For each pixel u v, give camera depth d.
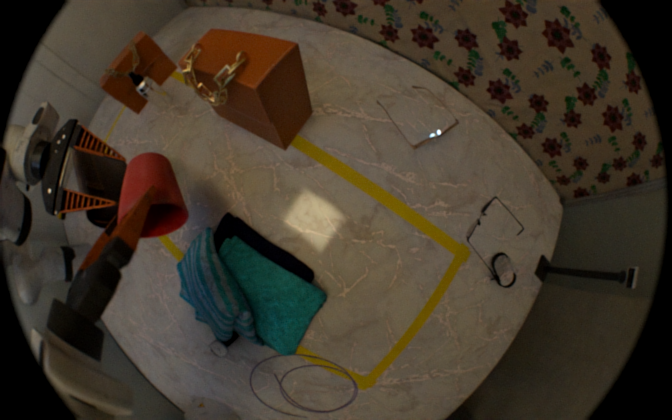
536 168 0.373
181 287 0.333
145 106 0.405
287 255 0.330
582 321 0.361
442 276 0.344
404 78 0.400
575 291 0.534
